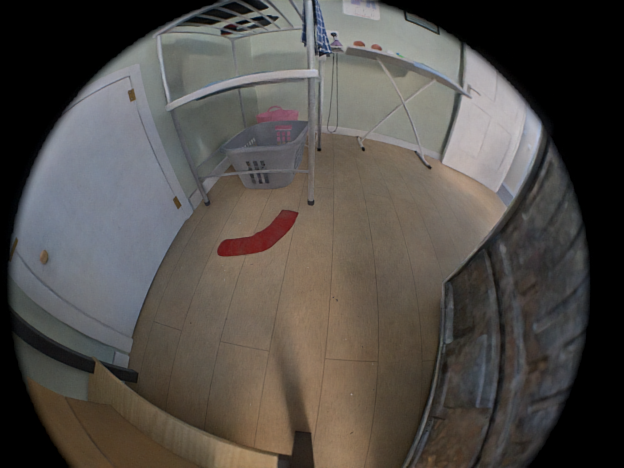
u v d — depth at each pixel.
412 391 0.394
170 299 0.554
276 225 0.685
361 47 0.341
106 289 0.355
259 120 1.037
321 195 0.785
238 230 0.691
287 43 0.496
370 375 0.430
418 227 0.687
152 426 0.202
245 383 0.431
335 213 0.720
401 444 0.319
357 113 1.094
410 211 0.740
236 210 0.756
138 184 0.407
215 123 0.715
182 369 0.441
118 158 0.272
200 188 0.700
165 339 0.484
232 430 0.364
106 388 0.219
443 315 0.442
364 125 1.188
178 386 0.415
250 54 0.574
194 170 0.614
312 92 0.334
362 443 0.339
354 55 0.513
